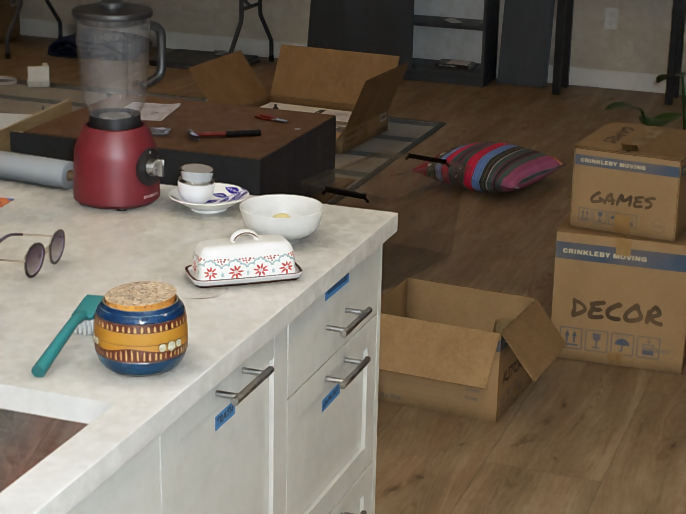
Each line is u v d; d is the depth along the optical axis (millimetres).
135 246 2707
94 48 9034
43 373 2137
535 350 4285
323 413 2772
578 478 3948
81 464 1886
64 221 2839
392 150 7108
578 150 4585
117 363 2135
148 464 2091
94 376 2148
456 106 8037
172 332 2138
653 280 4564
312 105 7613
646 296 4585
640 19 8396
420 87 8470
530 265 5577
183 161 5865
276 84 7700
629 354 4653
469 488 3882
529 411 4343
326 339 2713
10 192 3014
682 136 4714
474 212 6201
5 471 2154
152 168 2893
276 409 2524
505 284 5372
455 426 4236
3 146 6385
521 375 4428
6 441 2142
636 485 3917
